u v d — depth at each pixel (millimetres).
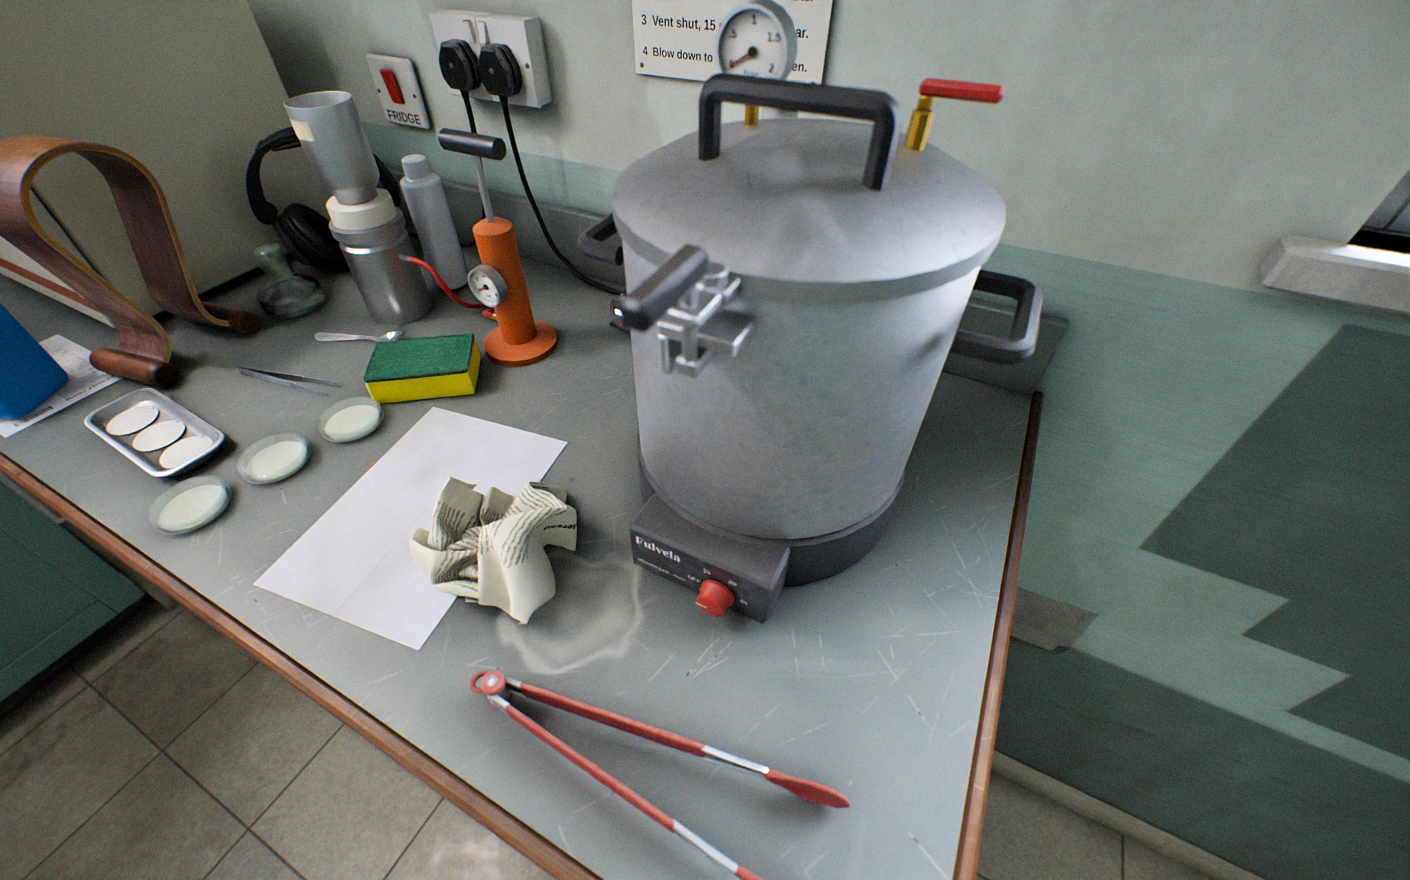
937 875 333
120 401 630
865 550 477
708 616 452
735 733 390
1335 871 893
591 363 690
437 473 564
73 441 606
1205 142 456
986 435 592
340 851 1099
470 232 905
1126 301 550
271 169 819
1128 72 452
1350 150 421
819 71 547
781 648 432
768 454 367
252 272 864
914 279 282
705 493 416
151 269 681
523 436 600
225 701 1305
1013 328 337
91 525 524
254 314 780
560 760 380
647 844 346
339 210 655
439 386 636
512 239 618
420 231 755
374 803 1156
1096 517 709
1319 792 810
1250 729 799
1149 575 724
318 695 412
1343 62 398
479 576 436
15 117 596
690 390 358
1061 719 981
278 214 846
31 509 1150
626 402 638
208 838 1118
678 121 651
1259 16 403
